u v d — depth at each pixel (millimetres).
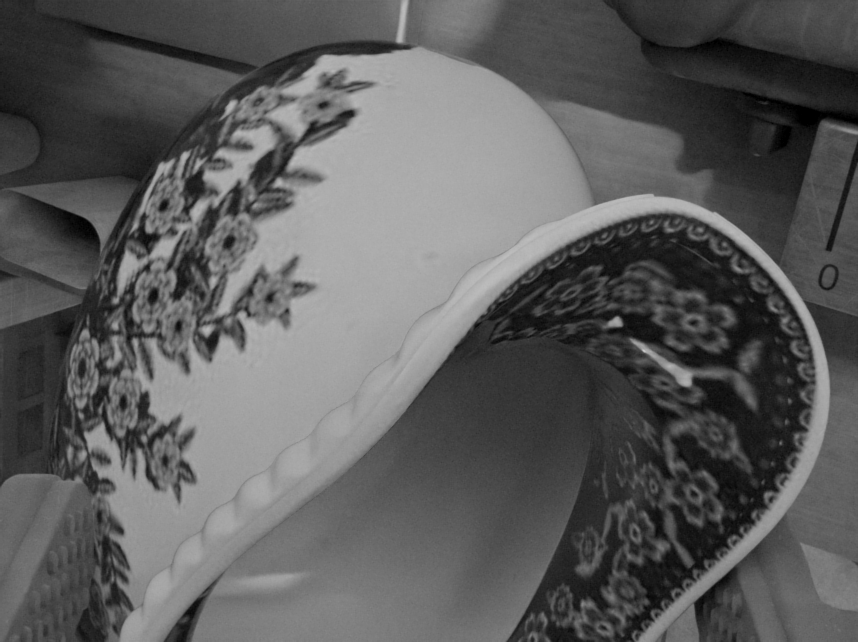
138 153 656
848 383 523
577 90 544
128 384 189
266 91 190
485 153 183
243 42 586
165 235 188
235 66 617
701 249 141
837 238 451
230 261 178
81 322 203
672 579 173
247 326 172
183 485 176
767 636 156
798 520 547
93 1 618
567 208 188
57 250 624
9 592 157
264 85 192
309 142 181
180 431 177
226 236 180
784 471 152
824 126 444
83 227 651
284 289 171
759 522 157
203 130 193
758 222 524
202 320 178
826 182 448
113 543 190
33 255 614
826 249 453
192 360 178
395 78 188
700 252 141
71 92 665
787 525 178
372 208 173
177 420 178
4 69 682
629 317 149
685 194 534
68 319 1593
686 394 156
